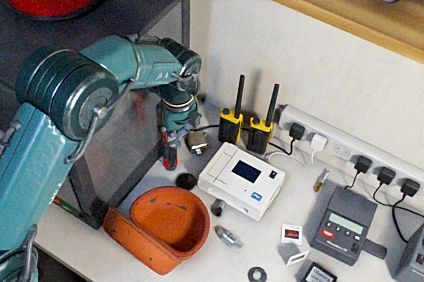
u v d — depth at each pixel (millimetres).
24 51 828
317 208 1205
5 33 851
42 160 522
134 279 1073
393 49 639
